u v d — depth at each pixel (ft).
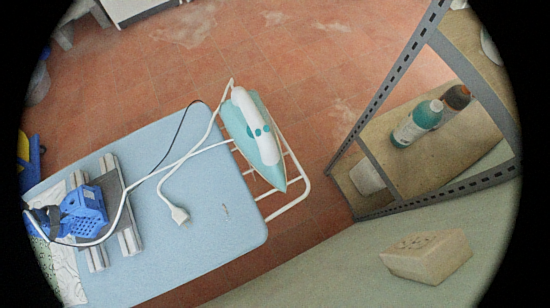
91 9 5.625
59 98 5.508
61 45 5.937
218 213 1.480
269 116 1.627
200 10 6.428
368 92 5.189
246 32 5.992
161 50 5.887
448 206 1.623
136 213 1.493
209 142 1.663
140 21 6.411
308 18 6.134
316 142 4.778
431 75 5.350
